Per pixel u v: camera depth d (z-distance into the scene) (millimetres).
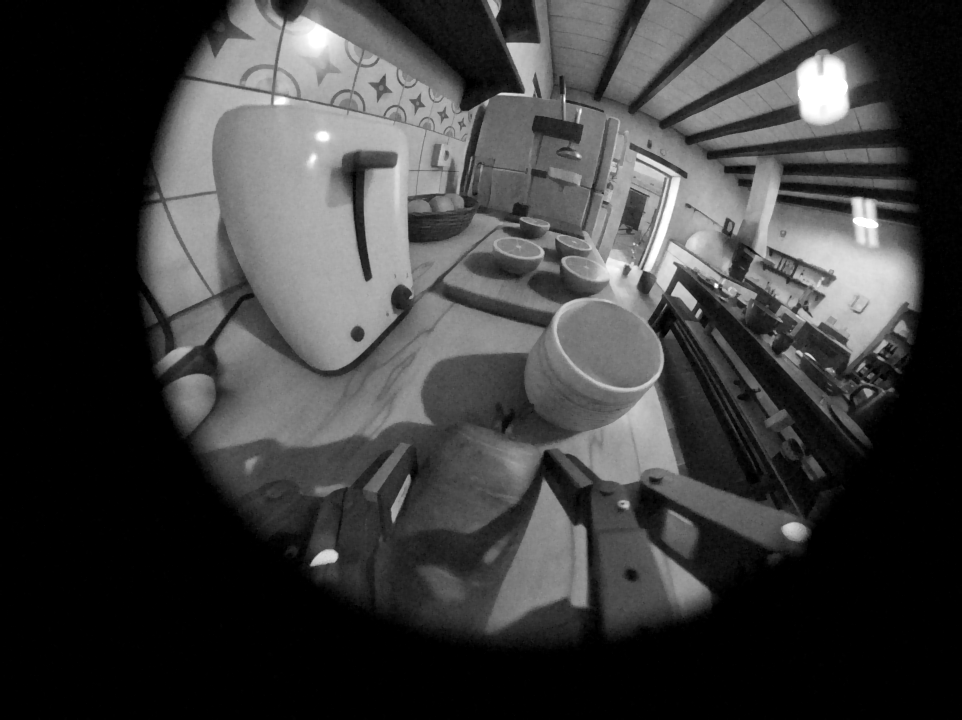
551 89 2002
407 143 110
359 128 57
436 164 500
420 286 216
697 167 2054
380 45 111
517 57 667
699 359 951
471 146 737
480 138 676
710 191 2136
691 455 336
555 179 561
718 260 1602
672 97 1196
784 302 994
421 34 155
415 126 352
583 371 147
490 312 212
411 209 305
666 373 1012
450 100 427
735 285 1289
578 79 1703
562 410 75
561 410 76
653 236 3020
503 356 157
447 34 176
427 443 61
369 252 96
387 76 174
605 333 149
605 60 1102
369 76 138
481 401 108
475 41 217
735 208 2055
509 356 159
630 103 1858
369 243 95
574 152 521
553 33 864
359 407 58
